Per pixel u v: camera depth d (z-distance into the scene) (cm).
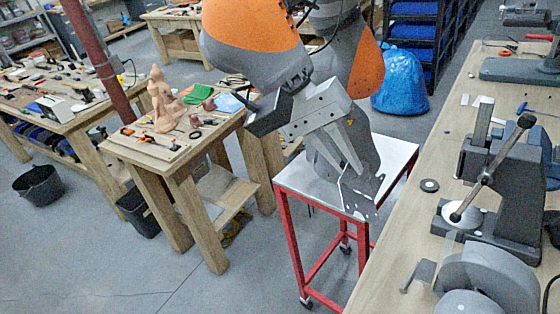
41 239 245.4
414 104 285.2
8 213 277.2
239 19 45.8
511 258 59.9
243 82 198.1
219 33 47.7
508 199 75.4
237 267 198.5
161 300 189.1
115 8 706.7
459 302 58.3
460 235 85.9
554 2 461.0
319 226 213.2
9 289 213.0
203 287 191.4
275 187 121.8
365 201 63.3
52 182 273.0
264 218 226.4
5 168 338.2
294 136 57.9
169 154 144.9
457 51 386.1
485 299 58.3
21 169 331.4
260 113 46.4
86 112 200.2
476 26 437.0
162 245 221.8
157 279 200.9
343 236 181.3
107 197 232.7
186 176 156.2
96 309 191.2
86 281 208.2
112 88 193.4
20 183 277.9
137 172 171.9
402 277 82.7
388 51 282.4
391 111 295.7
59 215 264.3
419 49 305.8
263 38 47.2
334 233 206.9
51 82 257.1
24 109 214.2
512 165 70.4
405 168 117.2
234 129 179.1
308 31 340.8
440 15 273.7
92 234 241.0
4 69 310.9
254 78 51.4
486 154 71.6
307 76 51.6
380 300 79.0
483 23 441.4
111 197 230.3
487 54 171.8
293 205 231.8
